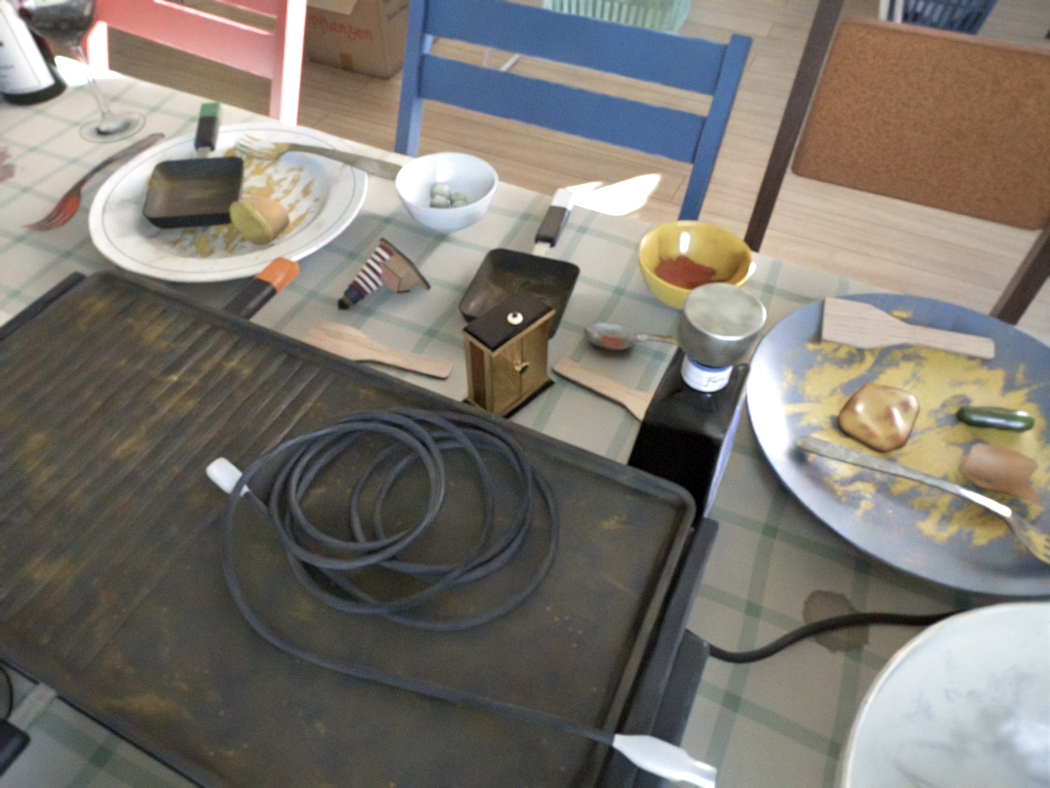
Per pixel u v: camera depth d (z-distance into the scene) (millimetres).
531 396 542
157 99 837
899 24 786
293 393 425
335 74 2461
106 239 638
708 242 620
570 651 328
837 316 570
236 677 320
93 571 353
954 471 493
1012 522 441
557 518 367
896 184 891
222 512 375
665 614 334
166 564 354
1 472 390
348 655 326
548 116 903
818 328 572
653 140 864
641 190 2017
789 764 383
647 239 605
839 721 397
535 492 382
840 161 901
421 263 650
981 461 493
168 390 429
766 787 376
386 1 2276
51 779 379
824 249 1847
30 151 772
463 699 309
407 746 302
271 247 637
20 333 453
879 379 548
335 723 308
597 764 292
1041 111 770
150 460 396
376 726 307
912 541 454
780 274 634
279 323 600
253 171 731
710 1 2850
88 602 343
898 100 820
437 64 935
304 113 2293
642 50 834
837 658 419
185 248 651
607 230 670
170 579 351
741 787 376
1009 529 463
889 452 504
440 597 344
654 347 582
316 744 302
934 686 353
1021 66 752
